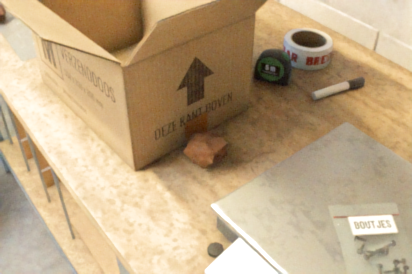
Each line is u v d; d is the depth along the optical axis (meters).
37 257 1.693
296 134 0.840
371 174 0.690
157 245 0.658
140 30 1.068
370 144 0.741
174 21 0.557
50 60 0.866
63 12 0.913
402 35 0.997
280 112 0.888
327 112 0.889
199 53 0.722
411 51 0.994
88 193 0.732
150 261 0.637
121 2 0.993
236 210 0.640
